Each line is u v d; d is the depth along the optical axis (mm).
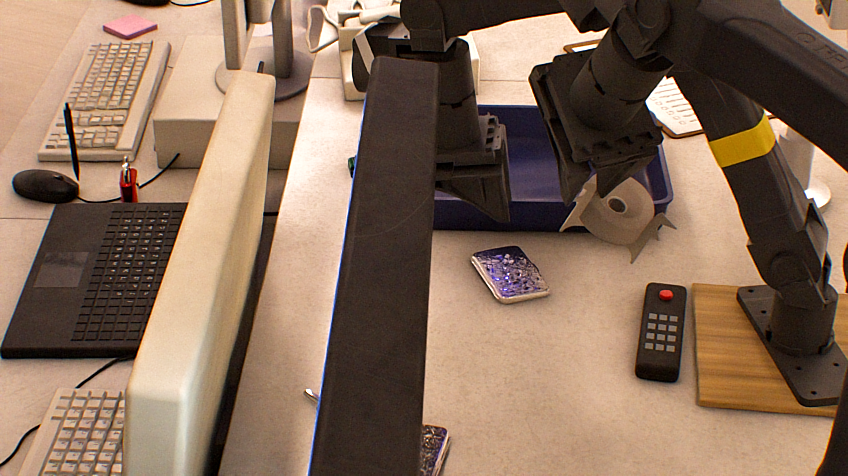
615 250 1657
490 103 1979
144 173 2315
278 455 1350
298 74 2391
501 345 1499
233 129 1471
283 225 1703
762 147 1359
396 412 673
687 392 1432
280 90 2344
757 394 1415
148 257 2062
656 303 1531
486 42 2153
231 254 1323
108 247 2084
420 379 698
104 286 1999
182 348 1152
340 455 643
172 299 1207
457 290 1586
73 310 1953
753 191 1385
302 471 1331
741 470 1333
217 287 1238
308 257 1644
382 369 700
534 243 1670
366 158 877
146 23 2804
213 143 1442
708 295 1563
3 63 4533
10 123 4183
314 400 1410
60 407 1764
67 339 1897
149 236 2109
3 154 2369
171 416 1113
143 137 2421
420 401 685
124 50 2656
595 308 1557
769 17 975
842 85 924
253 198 1496
